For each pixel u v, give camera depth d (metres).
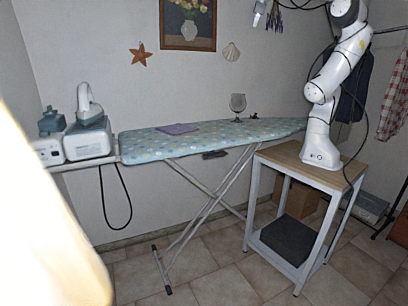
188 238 1.113
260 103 1.410
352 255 1.196
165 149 0.708
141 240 1.350
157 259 1.198
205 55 1.099
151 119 1.096
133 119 1.048
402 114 1.270
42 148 0.530
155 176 1.235
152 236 1.382
